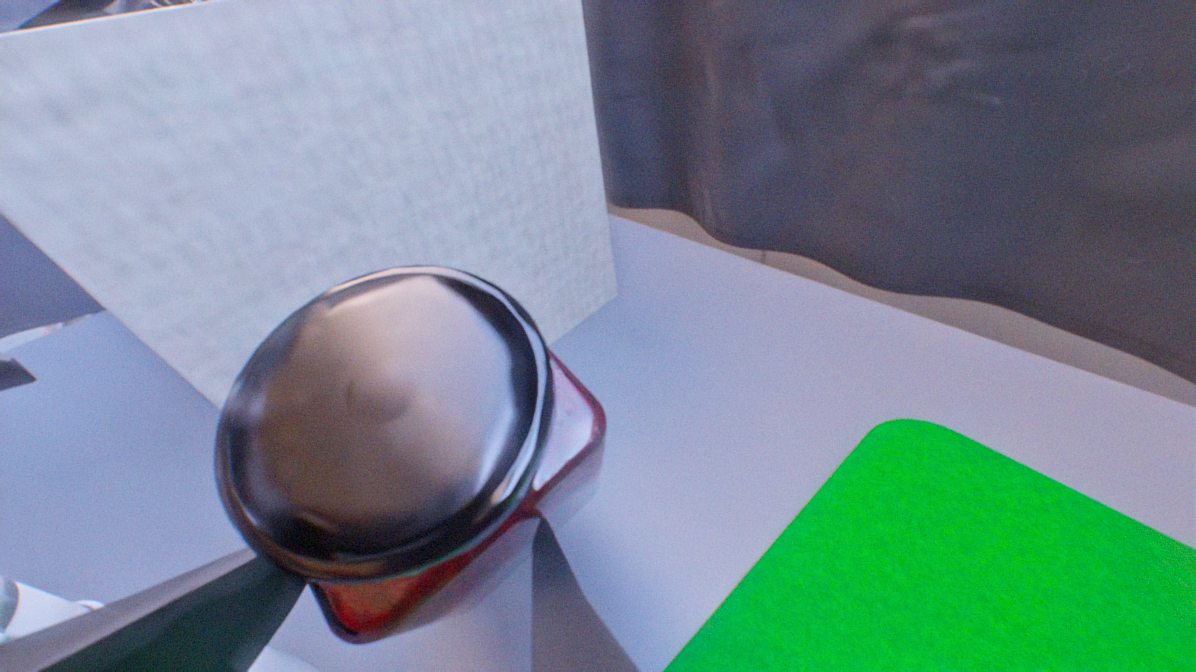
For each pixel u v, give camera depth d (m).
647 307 0.330
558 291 0.297
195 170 0.148
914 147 0.248
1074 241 0.233
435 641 0.181
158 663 0.076
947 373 0.244
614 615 0.178
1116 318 0.233
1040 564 0.167
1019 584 0.163
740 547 0.191
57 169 0.127
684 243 0.393
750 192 0.340
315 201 0.176
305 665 0.155
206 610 0.084
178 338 0.162
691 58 0.339
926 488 0.195
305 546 0.070
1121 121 0.201
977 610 0.159
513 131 0.226
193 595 0.081
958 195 0.250
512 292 0.269
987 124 0.225
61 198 0.130
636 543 0.199
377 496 0.073
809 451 0.220
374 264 0.203
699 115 0.354
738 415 0.243
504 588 0.193
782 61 0.278
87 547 0.242
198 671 0.082
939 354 0.255
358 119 0.175
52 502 0.271
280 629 0.194
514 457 0.077
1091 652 0.146
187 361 0.167
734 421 0.241
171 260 0.153
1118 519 0.174
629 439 0.242
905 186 0.261
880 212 0.280
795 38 0.267
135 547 0.237
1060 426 0.211
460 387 0.083
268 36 0.147
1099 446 0.201
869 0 0.237
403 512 0.072
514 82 0.216
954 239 0.265
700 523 0.201
